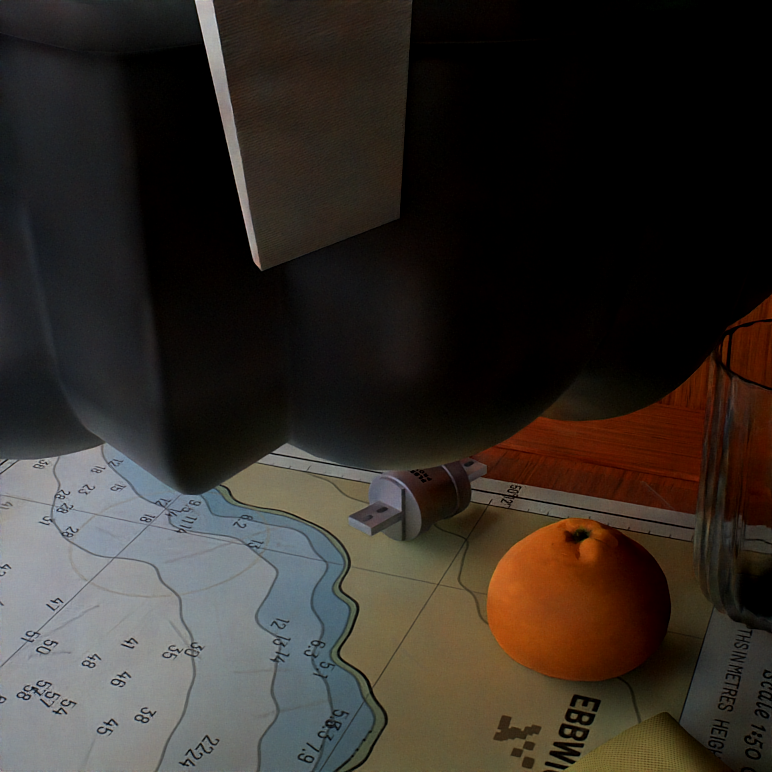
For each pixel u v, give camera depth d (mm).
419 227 170
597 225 182
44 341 187
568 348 196
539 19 150
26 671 452
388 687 442
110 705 435
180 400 182
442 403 191
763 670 447
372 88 147
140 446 192
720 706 431
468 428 199
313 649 461
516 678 445
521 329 186
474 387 190
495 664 452
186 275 170
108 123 153
